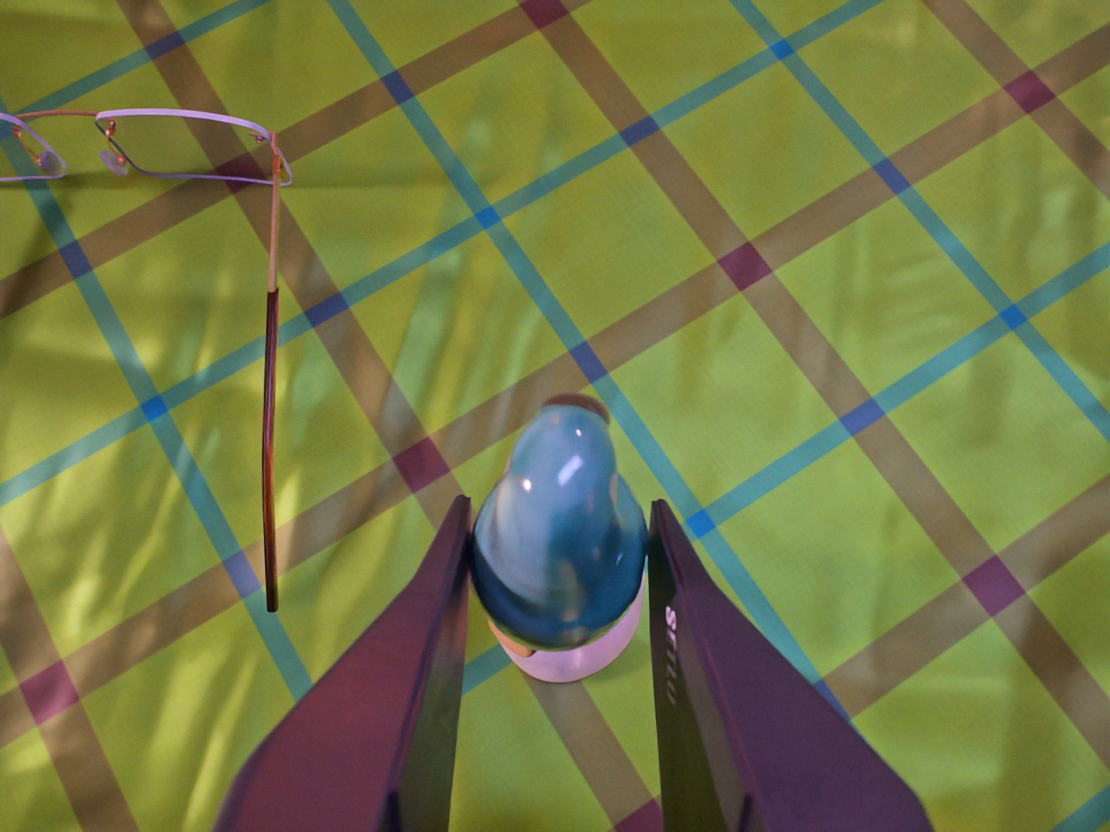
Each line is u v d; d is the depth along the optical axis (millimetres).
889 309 272
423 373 267
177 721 238
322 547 252
